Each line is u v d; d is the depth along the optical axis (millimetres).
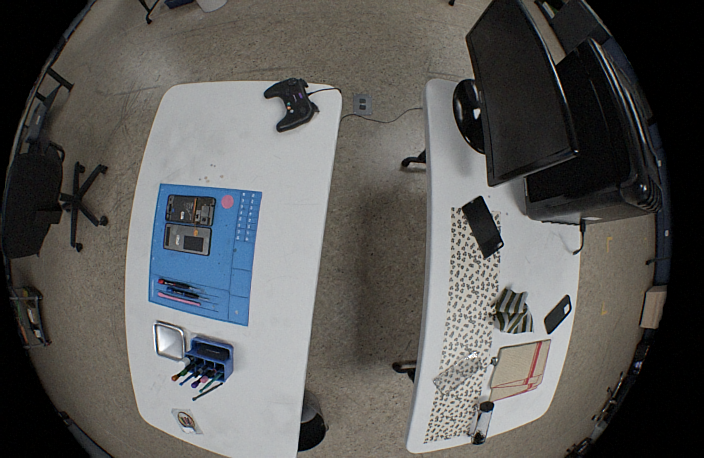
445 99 755
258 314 698
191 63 1406
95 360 1235
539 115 425
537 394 685
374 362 1293
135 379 666
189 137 732
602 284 1343
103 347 1250
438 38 1448
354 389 1279
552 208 574
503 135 568
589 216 512
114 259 1302
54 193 788
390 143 1378
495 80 570
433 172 736
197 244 704
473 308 707
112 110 1378
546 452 1213
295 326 698
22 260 1249
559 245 728
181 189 717
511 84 505
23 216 518
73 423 1022
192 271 700
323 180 728
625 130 255
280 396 680
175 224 708
